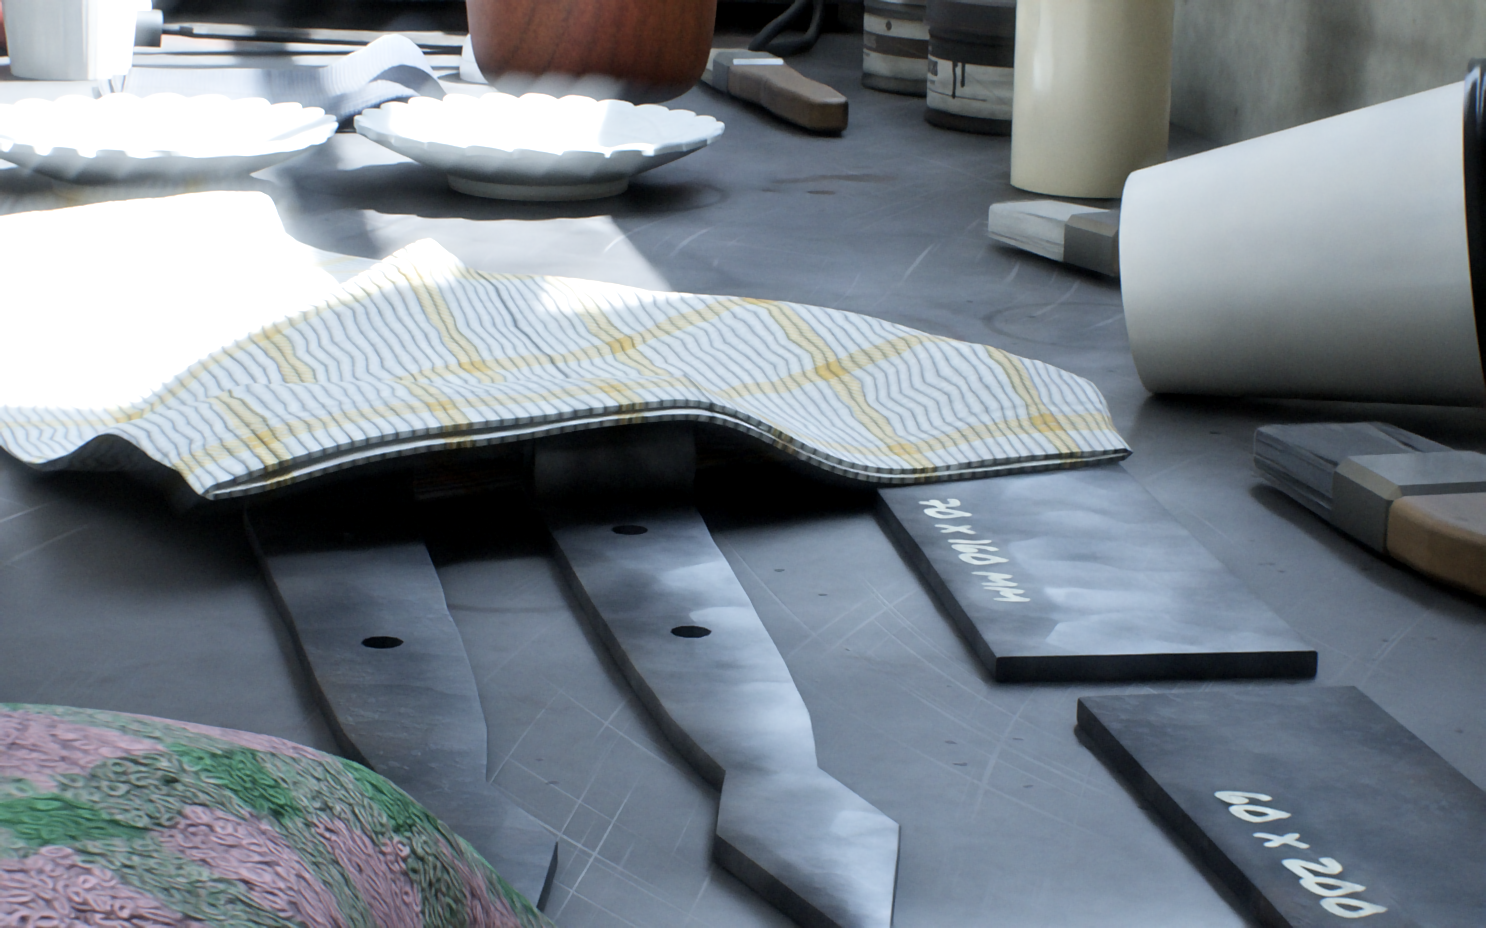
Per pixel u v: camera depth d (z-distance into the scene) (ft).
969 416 2.633
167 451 2.313
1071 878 1.760
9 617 2.181
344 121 4.539
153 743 0.772
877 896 1.679
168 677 2.062
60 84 4.908
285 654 2.117
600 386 2.442
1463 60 3.902
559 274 3.480
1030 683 2.102
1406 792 1.861
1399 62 4.097
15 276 2.993
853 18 6.205
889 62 5.083
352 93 4.538
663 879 1.741
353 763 0.847
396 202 3.917
